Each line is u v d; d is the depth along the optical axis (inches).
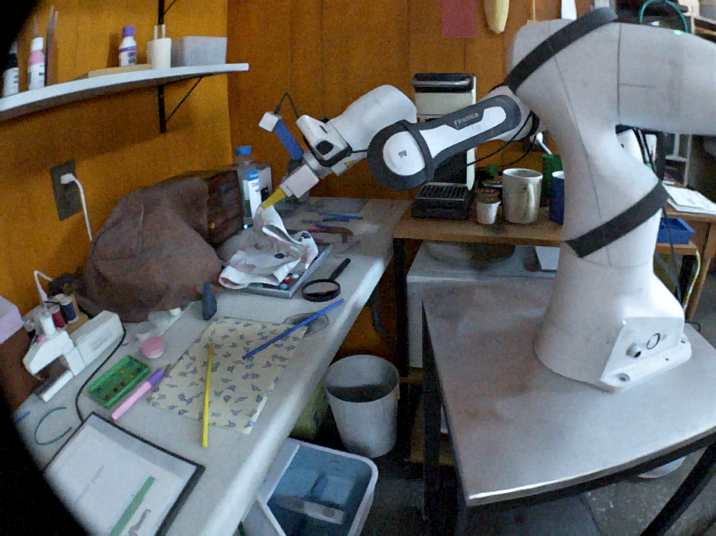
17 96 11.86
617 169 14.21
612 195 14.29
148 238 24.27
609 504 35.48
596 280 15.63
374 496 39.52
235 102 45.91
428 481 31.17
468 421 14.91
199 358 19.09
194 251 25.53
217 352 19.80
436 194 32.86
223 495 11.41
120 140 29.26
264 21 41.58
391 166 23.11
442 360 18.68
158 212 25.03
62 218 22.94
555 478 11.82
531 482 11.79
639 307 15.70
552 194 31.34
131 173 31.37
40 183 20.29
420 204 32.33
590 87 13.50
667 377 16.04
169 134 36.25
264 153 47.71
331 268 29.94
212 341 20.67
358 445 44.20
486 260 33.28
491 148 42.98
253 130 46.86
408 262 49.51
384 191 46.82
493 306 23.16
